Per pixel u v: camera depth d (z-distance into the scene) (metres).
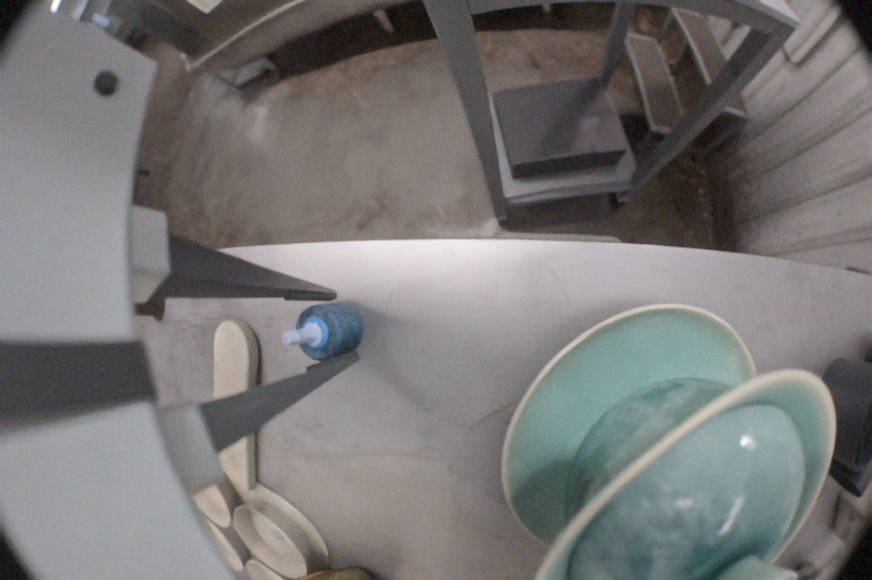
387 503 0.134
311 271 0.147
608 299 0.108
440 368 0.127
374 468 0.136
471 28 0.203
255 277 0.083
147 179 1.828
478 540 0.120
